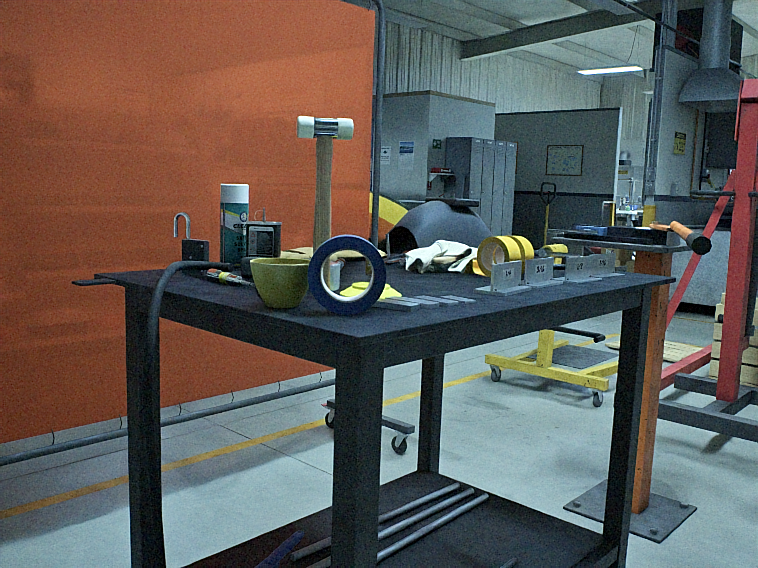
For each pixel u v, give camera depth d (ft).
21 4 5.832
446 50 42.669
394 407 11.313
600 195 36.432
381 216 17.674
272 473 8.551
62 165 6.241
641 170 55.462
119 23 6.485
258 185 7.893
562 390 12.614
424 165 32.975
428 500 6.354
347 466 3.262
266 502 7.761
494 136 40.582
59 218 6.281
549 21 39.231
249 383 8.113
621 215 44.191
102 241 6.631
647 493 7.797
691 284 20.984
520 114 39.300
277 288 3.481
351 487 3.255
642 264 7.426
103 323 6.730
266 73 7.786
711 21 21.018
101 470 8.424
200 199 7.332
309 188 8.418
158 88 6.856
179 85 7.004
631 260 25.436
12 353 6.117
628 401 5.590
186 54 7.019
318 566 5.144
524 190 39.502
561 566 5.345
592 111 36.370
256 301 3.731
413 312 3.569
